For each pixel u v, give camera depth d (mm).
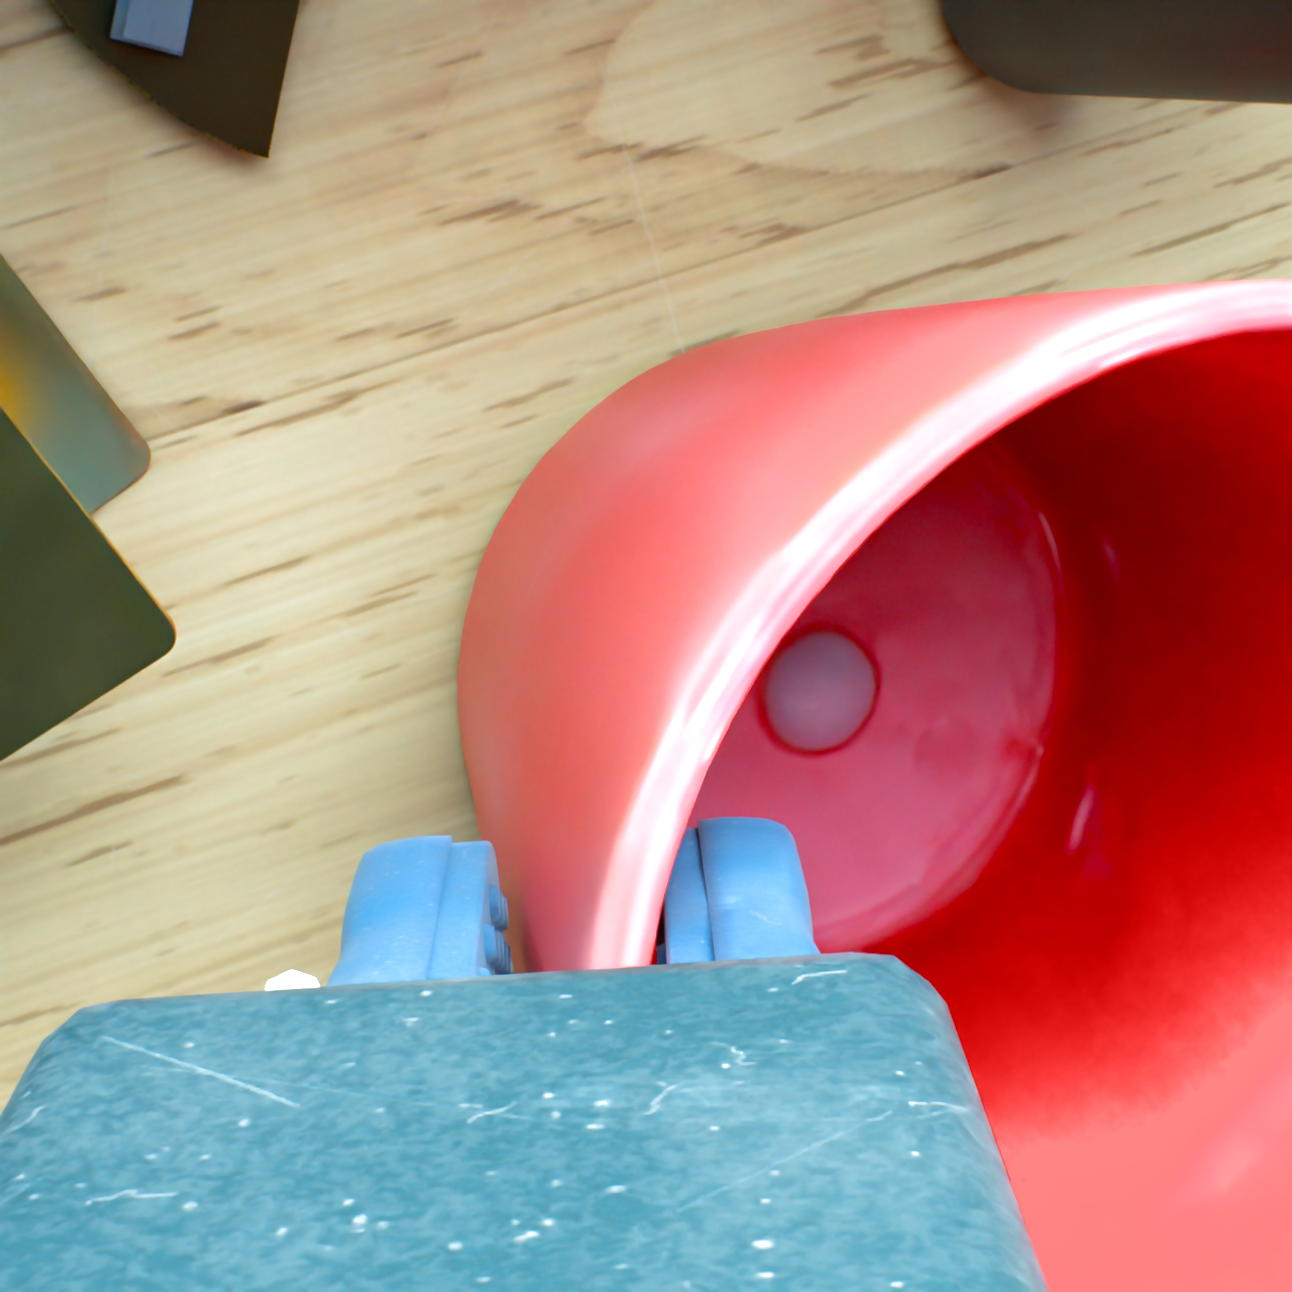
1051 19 239
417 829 264
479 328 253
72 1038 78
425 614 258
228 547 249
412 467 254
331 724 258
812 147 262
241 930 259
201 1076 74
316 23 240
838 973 79
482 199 250
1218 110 278
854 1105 70
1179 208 279
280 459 249
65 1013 255
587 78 251
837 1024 75
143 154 237
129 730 250
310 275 246
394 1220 65
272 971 262
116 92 235
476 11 245
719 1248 62
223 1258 63
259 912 260
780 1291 60
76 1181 68
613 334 259
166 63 231
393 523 255
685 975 80
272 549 251
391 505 254
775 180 261
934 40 264
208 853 256
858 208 265
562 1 248
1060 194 273
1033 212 273
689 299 261
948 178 268
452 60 246
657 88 254
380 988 81
